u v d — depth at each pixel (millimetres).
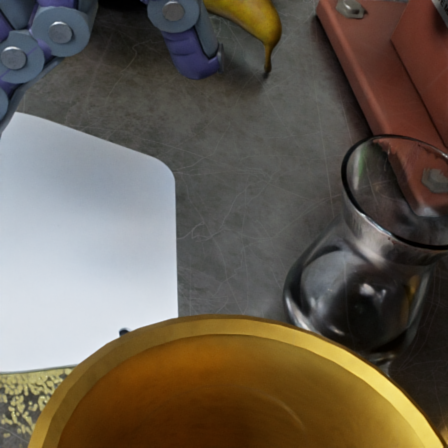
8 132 498
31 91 525
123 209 484
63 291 445
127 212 484
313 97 578
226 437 325
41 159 492
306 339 304
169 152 521
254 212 509
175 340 296
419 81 575
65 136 506
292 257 496
